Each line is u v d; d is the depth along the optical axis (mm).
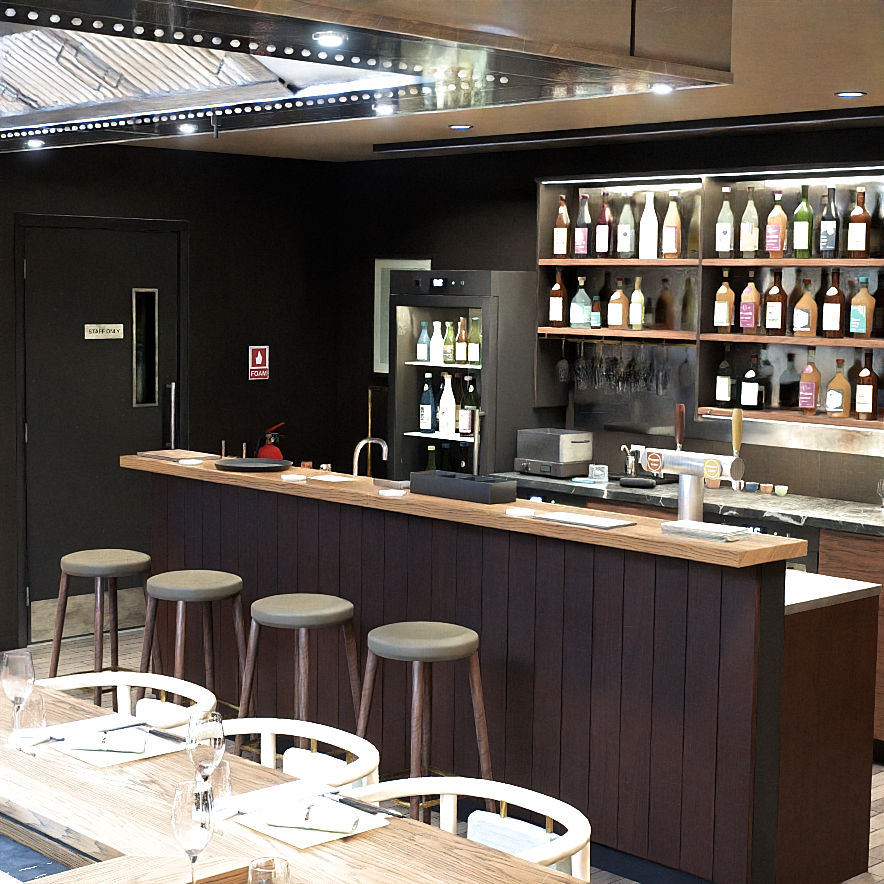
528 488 7532
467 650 4958
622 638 4985
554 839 3572
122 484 8402
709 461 4948
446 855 3016
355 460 6376
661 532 4807
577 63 2501
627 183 7680
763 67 4994
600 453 7888
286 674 6186
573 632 5125
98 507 8315
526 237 8192
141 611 8540
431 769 5282
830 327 6679
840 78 5226
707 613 4745
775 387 7141
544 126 6950
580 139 7540
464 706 5497
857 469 6872
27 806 3118
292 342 9066
